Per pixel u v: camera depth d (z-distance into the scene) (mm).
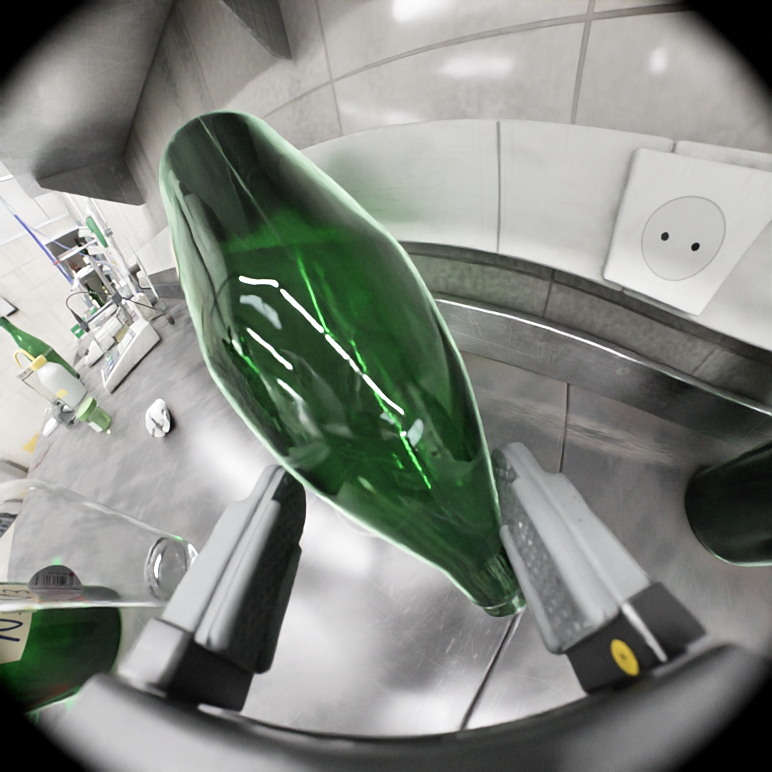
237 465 220
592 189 85
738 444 115
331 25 80
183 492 201
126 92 131
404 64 95
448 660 95
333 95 130
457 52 78
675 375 139
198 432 254
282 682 88
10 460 975
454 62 84
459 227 155
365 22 75
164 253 404
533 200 112
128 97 140
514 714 62
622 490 143
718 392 113
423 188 143
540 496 57
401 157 129
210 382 311
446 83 98
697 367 128
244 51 103
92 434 281
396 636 113
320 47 95
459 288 248
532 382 239
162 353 409
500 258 200
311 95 133
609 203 84
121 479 212
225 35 91
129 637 92
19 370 1019
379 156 134
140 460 232
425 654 101
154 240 385
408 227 173
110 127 171
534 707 62
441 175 130
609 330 178
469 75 88
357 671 96
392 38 81
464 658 94
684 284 76
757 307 55
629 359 165
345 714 74
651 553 100
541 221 120
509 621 106
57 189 192
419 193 147
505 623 106
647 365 155
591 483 157
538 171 96
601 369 193
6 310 830
